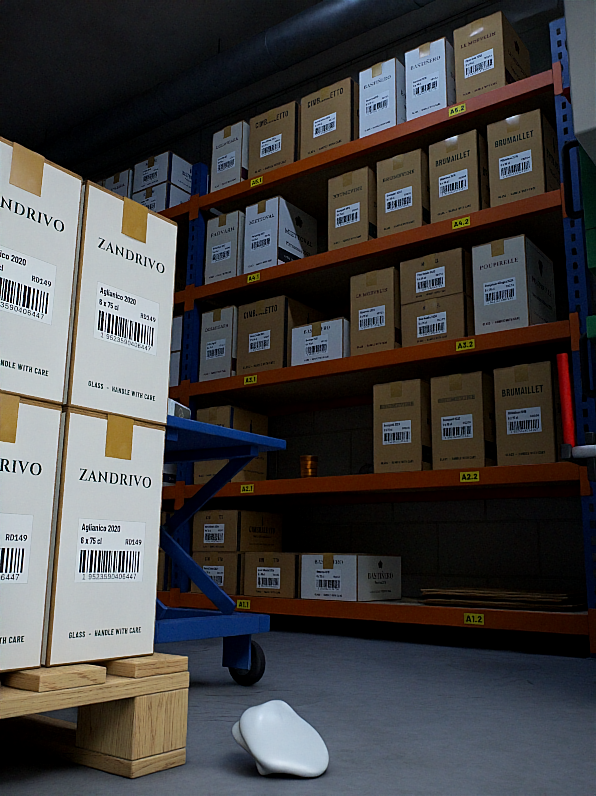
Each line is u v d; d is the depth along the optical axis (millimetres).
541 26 3472
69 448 1012
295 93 4344
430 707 1495
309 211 3813
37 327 992
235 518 3218
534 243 2741
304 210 3803
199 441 1696
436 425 2743
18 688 912
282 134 3486
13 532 932
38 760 1057
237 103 4547
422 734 1260
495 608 2558
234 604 1655
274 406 3921
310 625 3306
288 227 3443
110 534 1050
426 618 2601
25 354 973
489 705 1524
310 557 2956
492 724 1345
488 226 2763
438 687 1734
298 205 3750
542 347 2764
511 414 2579
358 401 3615
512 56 2934
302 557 2979
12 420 948
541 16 3479
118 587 1050
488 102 2830
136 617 1069
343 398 3671
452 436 2697
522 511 3111
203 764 1055
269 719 1045
